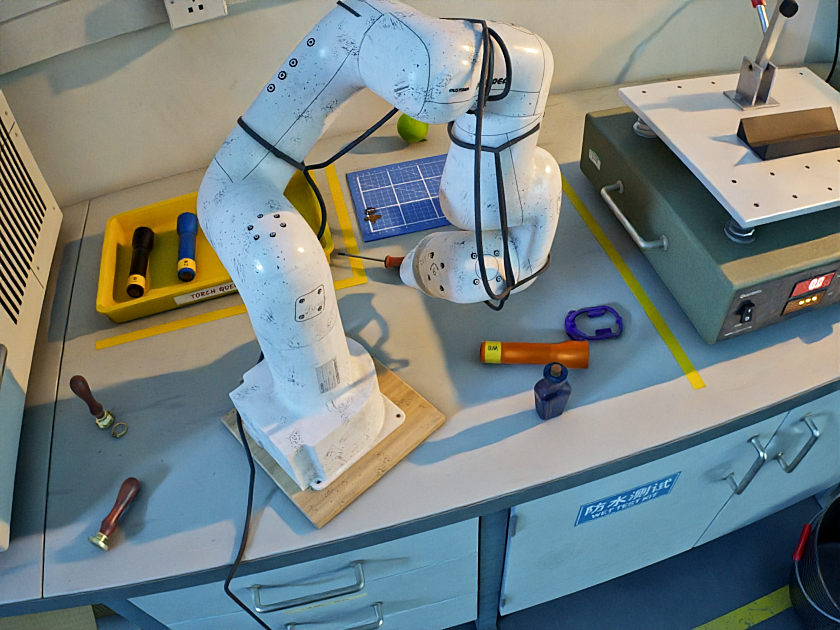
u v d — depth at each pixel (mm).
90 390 693
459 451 682
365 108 1116
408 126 1030
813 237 694
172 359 796
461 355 769
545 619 1279
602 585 1317
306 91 547
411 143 1080
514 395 725
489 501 644
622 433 681
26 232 832
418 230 924
